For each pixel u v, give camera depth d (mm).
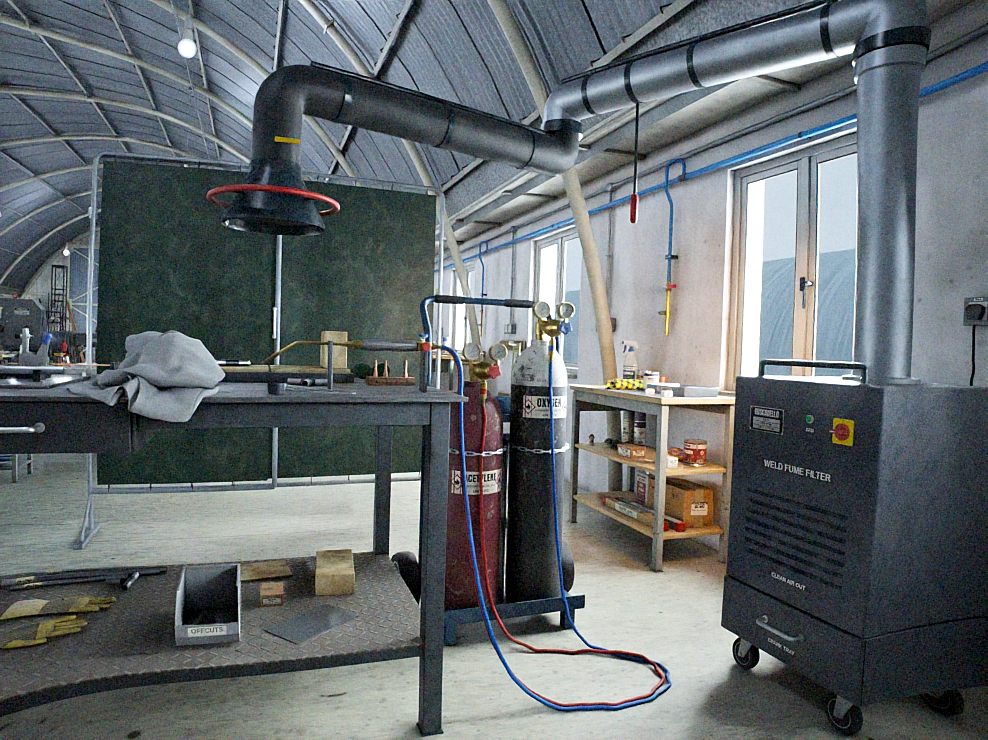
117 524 3232
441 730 1599
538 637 2172
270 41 6989
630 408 3072
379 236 3498
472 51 4228
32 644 1444
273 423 1429
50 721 1575
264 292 3257
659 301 3694
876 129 1755
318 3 5565
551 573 2236
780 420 1780
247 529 3289
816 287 2718
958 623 1619
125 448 1314
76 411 1276
